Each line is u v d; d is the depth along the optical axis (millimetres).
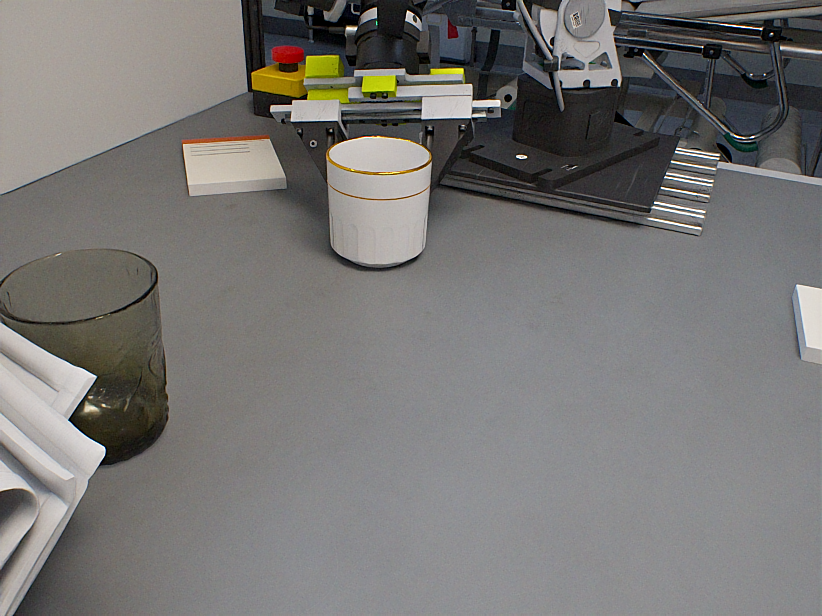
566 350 532
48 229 663
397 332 543
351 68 4008
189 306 563
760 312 587
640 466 434
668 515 402
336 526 387
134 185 753
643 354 531
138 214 696
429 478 419
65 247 635
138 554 367
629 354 531
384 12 623
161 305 563
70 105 771
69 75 761
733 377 512
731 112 3576
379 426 455
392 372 502
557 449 443
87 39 771
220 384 484
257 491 406
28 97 722
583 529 391
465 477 421
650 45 2011
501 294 596
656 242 687
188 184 730
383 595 352
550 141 769
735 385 504
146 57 853
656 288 613
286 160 828
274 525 386
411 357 518
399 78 642
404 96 643
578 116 743
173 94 909
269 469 420
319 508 397
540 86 752
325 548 375
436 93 639
